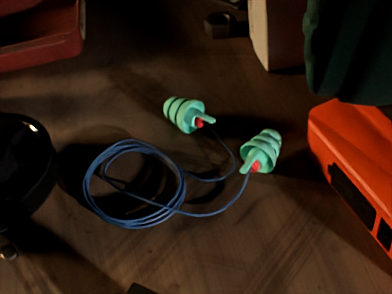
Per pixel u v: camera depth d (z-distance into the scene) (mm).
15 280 395
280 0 466
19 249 415
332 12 51
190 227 414
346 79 56
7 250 414
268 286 372
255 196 428
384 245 377
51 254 409
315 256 385
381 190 367
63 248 412
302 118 482
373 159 386
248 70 535
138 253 402
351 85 56
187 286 379
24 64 571
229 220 415
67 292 384
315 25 60
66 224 428
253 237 402
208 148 469
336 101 432
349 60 53
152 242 408
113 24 619
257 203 423
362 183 374
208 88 522
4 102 544
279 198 424
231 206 424
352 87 56
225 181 442
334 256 383
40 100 538
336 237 394
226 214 419
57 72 568
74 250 410
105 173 455
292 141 464
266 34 491
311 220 407
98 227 423
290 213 413
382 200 361
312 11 59
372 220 377
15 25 640
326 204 415
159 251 402
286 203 420
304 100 498
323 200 418
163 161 458
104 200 441
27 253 411
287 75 524
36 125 456
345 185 397
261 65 539
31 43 546
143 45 583
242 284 376
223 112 497
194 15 614
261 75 528
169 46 577
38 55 566
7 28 638
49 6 651
